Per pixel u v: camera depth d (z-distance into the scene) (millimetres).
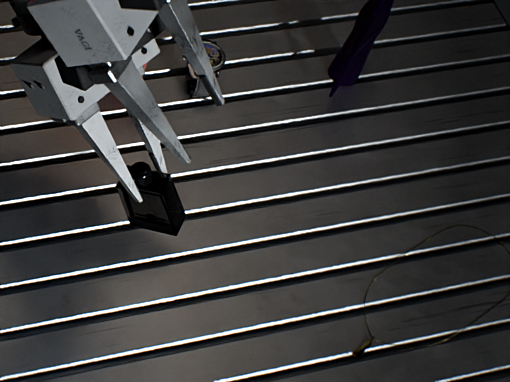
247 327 1049
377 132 1209
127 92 767
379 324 1069
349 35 1198
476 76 1277
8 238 1072
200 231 1105
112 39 725
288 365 1031
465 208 1179
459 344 1068
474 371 1053
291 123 1208
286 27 1295
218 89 856
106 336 1025
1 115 1157
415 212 1154
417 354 1056
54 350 1010
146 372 1009
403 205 1156
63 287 1049
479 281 1114
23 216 1089
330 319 1079
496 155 1212
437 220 1150
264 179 1152
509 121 1244
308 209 1137
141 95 778
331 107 1221
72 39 745
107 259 1072
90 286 1053
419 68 1274
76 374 999
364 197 1155
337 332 1058
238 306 1061
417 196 1165
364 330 1063
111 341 1022
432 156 1199
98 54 743
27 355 1003
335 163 1177
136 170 1004
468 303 1096
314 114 1212
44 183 1114
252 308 1062
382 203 1154
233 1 1302
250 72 1236
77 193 1118
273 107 1211
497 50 1306
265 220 1123
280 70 1243
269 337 1046
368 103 1232
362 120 1216
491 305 1098
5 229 1077
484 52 1301
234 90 1218
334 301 1078
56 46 759
